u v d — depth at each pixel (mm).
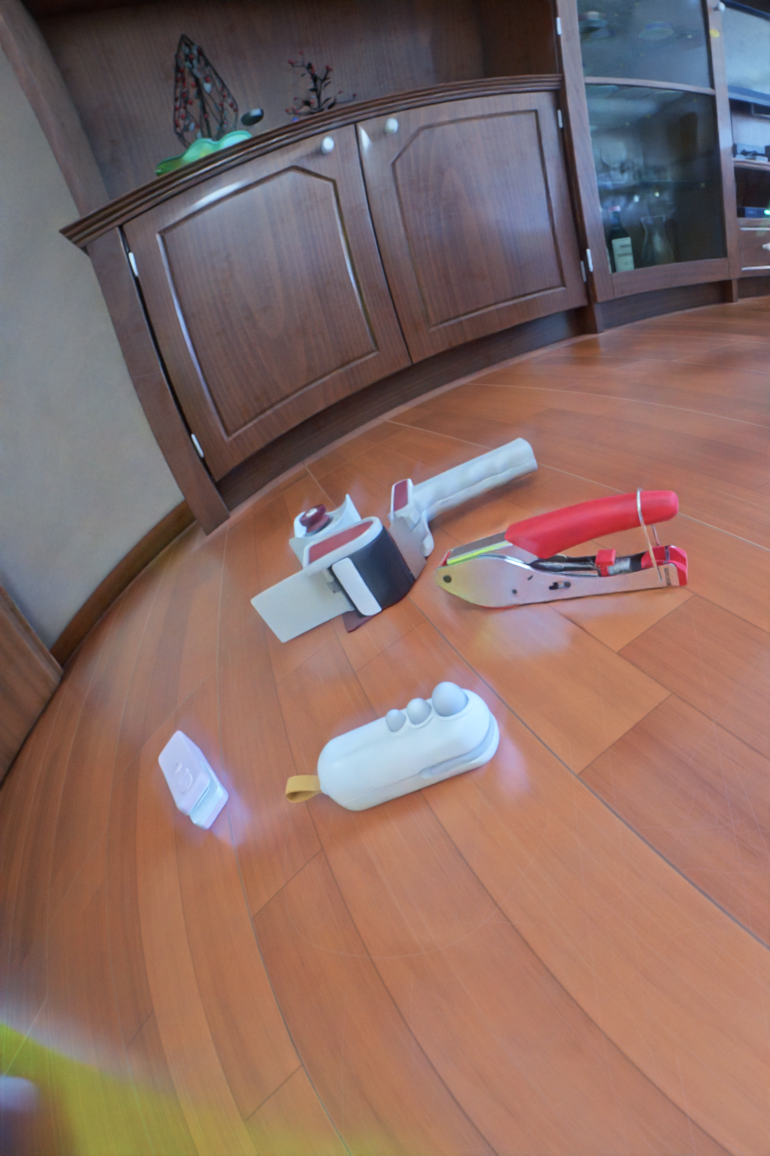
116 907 158
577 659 267
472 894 185
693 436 464
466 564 272
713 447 441
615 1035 151
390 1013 152
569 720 240
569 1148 125
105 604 558
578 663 265
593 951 170
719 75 613
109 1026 101
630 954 169
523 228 717
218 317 368
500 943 172
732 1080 140
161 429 394
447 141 442
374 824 207
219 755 242
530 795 214
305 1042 138
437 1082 136
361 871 191
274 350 510
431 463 516
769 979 161
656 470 415
